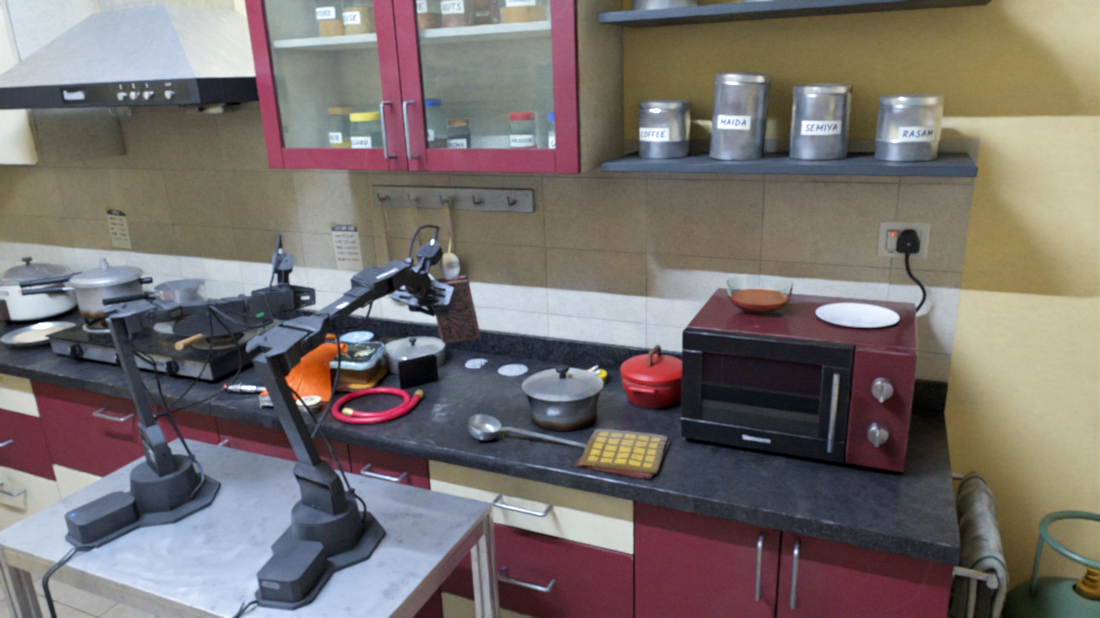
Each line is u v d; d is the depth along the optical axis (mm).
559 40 1607
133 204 2785
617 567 1647
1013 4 1523
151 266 2844
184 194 2659
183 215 2692
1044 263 1633
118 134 2685
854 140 1716
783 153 1752
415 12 1736
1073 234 1595
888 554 1382
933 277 1731
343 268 2454
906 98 1476
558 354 2187
